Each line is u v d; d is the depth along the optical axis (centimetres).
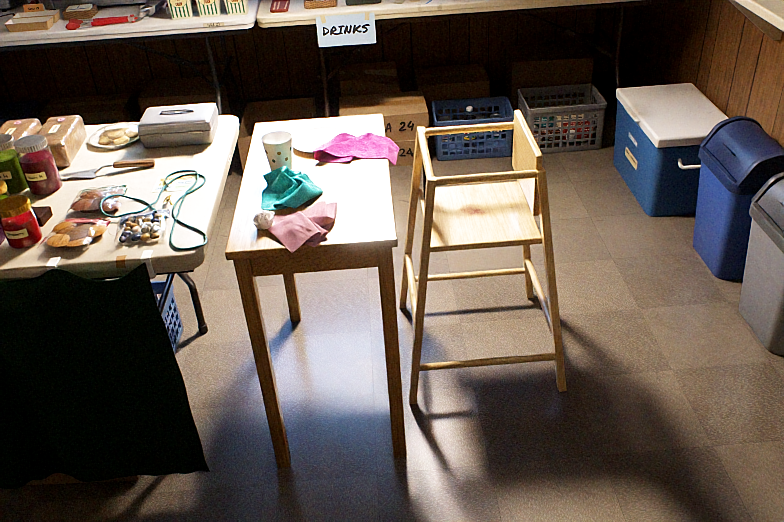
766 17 209.8
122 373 175.8
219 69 393.9
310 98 373.6
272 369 187.4
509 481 197.6
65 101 386.5
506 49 390.8
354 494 196.8
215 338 253.1
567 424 212.9
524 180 207.2
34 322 162.9
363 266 170.6
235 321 260.1
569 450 205.1
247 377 236.2
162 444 191.1
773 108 263.1
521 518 187.9
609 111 388.8
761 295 232.2
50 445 193.7
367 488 198.2
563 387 222.4
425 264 200.9
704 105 302.6
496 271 254.2
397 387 191.1
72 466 194.2
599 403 218.9
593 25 392.9
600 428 211.0
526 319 252.5
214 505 196.3
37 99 397.1
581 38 353.3
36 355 168.4
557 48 383.3
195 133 203.1
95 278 167.6
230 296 272.4
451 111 364.6
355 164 195.3
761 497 189.3
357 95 376.4
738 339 238.6
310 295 270.3
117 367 175.0
